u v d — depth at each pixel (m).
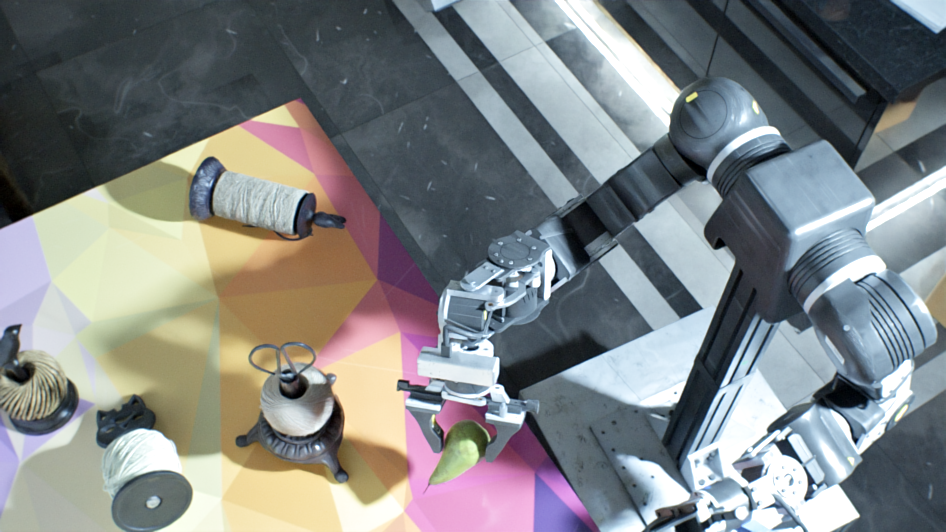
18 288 1.572
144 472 1.334
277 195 1.566
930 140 2.416
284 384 1.310
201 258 1.606
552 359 2.446
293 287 1.583
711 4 2.460
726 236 1.270
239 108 2.816
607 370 1.909
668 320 2.507
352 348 1.532
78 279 1.582
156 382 1.497
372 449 1.452
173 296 1.571
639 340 1.942
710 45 2.536
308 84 2.865
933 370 2.453
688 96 1.282
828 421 1.274
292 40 2.947
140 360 1.515
